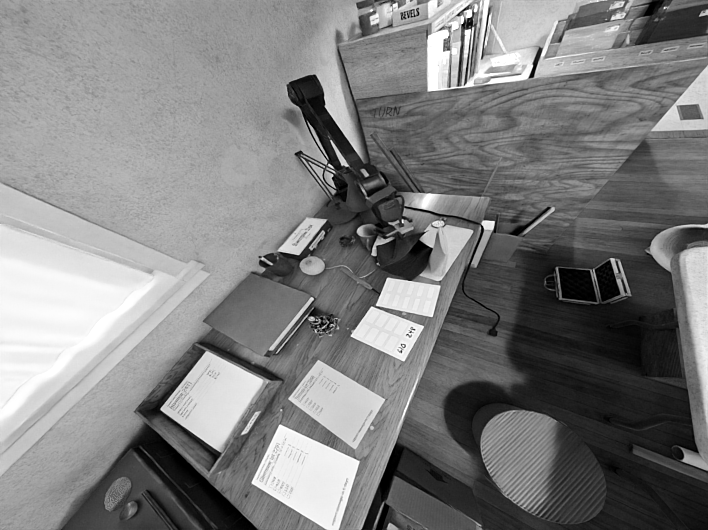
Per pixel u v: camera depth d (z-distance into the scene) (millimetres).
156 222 608
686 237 1182
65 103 432
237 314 758
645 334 1070
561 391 1039
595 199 1641
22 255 469
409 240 764
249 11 634
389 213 592
